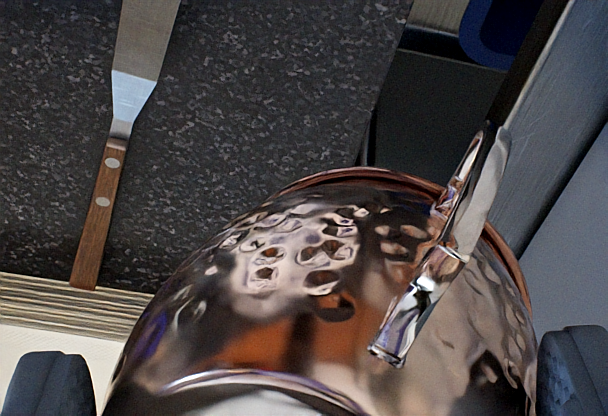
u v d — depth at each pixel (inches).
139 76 15.82
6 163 17.84
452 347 7.04
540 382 7.47
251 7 14.64
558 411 6.86
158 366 6.98
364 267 7.27
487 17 29.30
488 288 7.90
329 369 6.55
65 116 16.77
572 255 17.29
